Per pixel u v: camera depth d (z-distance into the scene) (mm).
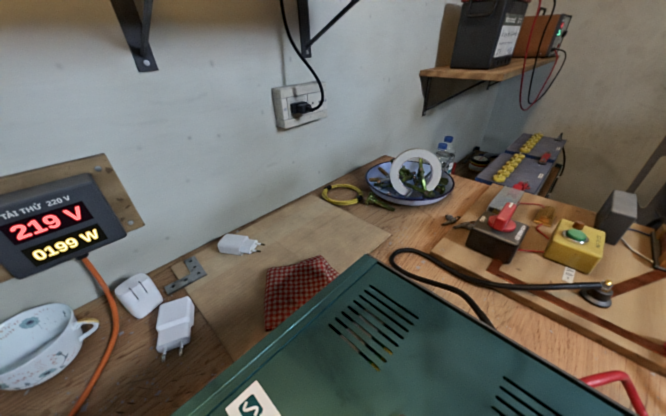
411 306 252
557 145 1102
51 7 270
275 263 443
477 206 555
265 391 194
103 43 306
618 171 1322
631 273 390
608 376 235
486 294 383
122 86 332
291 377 202
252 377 203
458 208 577
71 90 302
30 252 290
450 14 835
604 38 1173
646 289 365
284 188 601
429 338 225
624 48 1145
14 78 270
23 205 273
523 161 974
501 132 1614
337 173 723
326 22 514
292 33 471
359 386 195
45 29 272
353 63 609
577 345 317
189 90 388
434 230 514
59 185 297
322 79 561
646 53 1110
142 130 365
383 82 718
